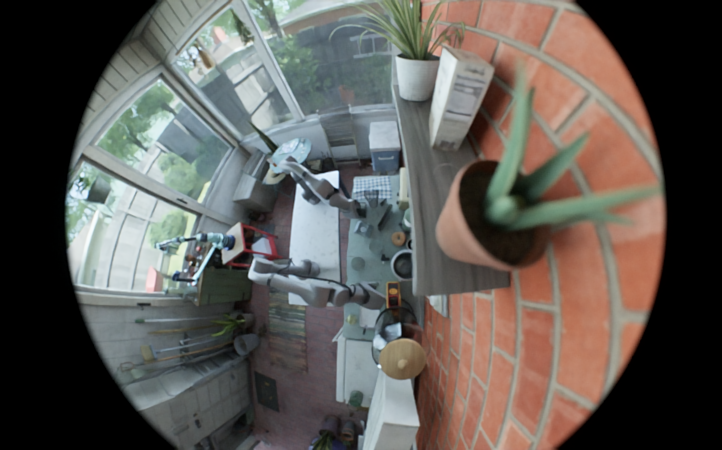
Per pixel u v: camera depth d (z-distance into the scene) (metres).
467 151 0.278
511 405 0.076
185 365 0.551
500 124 0.182
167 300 0.712
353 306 0.725
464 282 0.189
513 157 0.070
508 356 0.131
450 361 0.305
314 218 0.955
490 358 0.168
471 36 0.157
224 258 1.153
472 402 0.152
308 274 0.755
